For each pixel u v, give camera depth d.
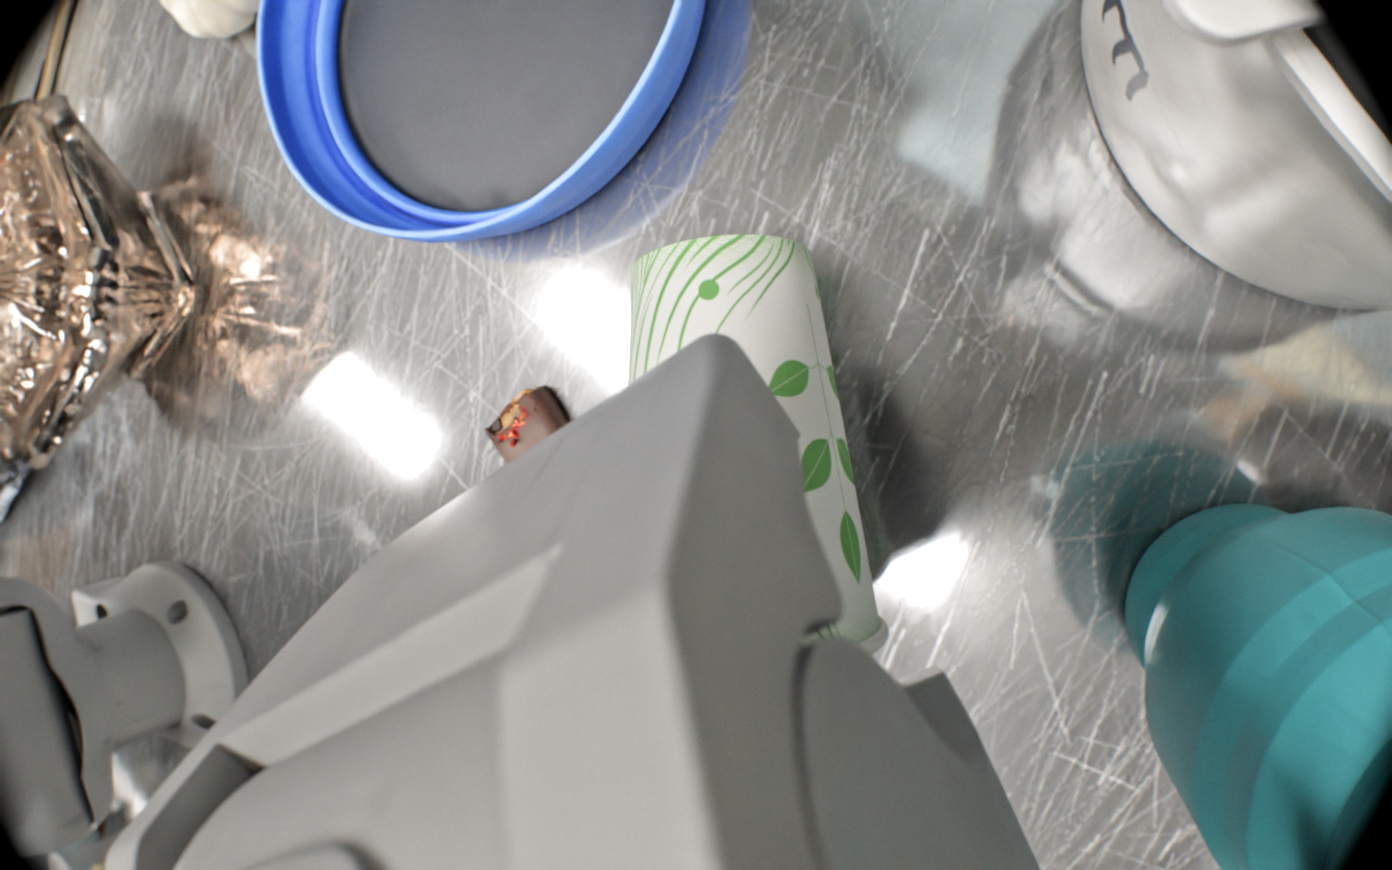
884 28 0.198
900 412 0.212
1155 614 0.161
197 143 0.297
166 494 0.333
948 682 0.116
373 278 0.271
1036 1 0.183
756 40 0.211
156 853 0.062
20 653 0.242
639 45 0.220
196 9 0.246
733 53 0.214
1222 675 0.114
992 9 0.187
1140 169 0.168
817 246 0.214
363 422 0.282
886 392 0.213
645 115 0.204
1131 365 0.189
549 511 0.065
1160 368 0.186
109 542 0.358
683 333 0.171
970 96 0.193
